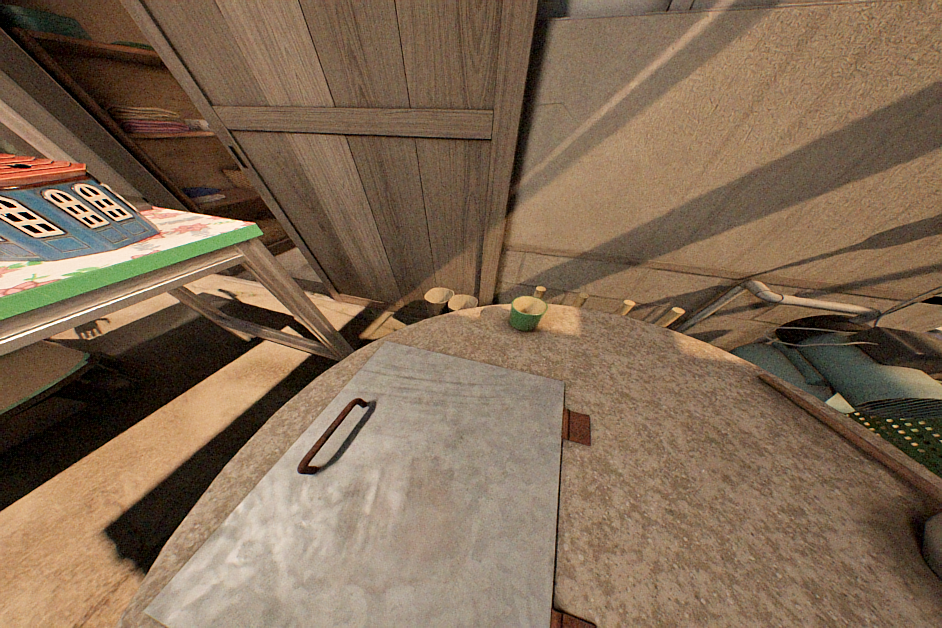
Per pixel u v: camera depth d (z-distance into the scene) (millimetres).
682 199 575
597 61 438
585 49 431
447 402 352
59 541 598
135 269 319
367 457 293
